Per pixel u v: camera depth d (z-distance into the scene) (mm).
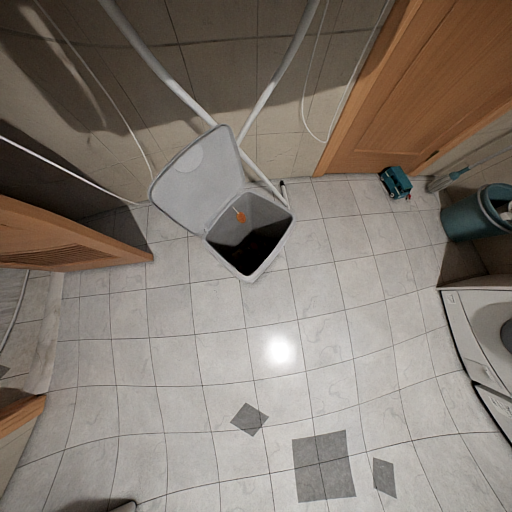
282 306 859
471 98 586
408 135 728
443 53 447
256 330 830
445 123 670
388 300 866
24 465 656
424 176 1096
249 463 657
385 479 644
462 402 724
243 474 644
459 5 384
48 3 301
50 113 427
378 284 888
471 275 904
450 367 766
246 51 374
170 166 318
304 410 730
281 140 743
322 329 832
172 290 871
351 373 774
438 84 516
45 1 299
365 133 725
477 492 650
